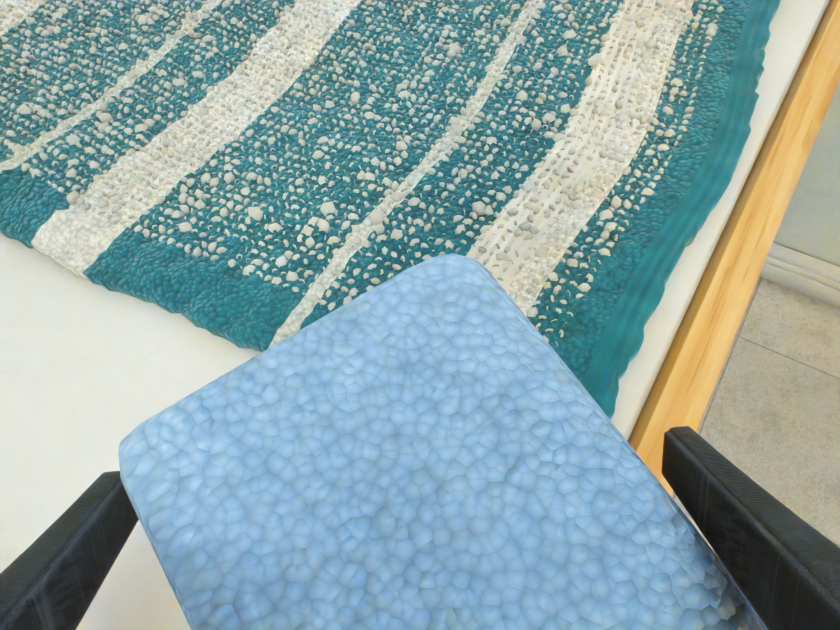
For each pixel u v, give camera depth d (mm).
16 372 223
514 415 93
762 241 231
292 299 226
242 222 247
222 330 219
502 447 91
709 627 82
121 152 273
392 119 274
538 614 82
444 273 105
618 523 87
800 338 1198
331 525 86
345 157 263
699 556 88
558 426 93
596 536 86
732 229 236
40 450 207
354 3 319
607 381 199
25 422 213
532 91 275
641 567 84
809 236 1152
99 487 96
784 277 1242
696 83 272
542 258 229
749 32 284
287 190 255
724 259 228
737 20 289
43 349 227
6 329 233
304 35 308
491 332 100
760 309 1236
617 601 82
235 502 87
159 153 269
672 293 223
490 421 93
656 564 85
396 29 304
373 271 231
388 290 103
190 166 266
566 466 90
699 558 88
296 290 227
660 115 264
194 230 246
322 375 96
